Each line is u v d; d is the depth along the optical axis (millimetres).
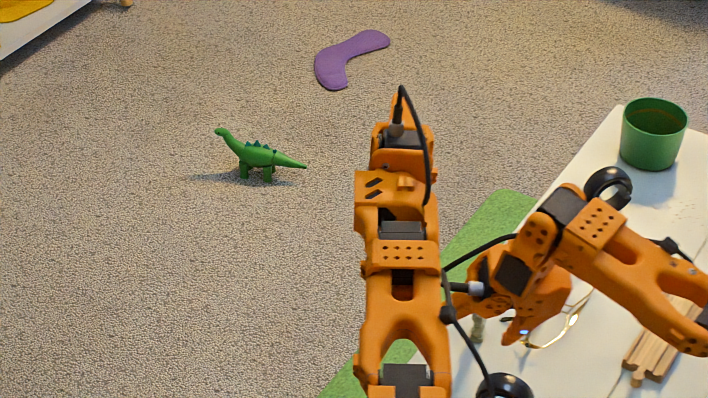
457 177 2232
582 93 2433
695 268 896
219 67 2480
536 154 2286
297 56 2514
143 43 2540
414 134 977
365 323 854
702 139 1495
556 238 906
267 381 1862
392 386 804
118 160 2252
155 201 2168
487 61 2512
